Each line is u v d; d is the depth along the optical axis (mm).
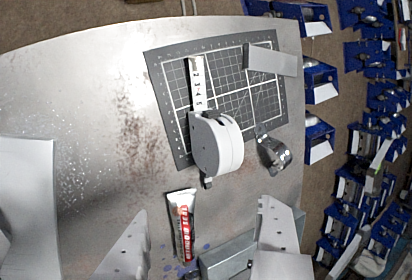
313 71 937
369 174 1429
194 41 202
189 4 912
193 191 243
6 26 644
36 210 181
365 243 1787
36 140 165
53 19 719
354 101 1693
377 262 1876
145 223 95
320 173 1735
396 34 1179
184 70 208
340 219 1781
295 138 303
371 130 1569
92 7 764
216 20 205
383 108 1648
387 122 1667
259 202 102
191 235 251
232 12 1002
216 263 275
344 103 1621
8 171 161
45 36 730
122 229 237
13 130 164
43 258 196
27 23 679
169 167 236
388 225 1972
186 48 201
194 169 249
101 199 217
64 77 170
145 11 853
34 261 193
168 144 228
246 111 250
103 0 770
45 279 203
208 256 289
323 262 2103
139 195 232
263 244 72
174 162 237
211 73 219
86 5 751
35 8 670
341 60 1458
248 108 250
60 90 172
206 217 278
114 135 204
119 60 184
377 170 1519
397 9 1113
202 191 263
